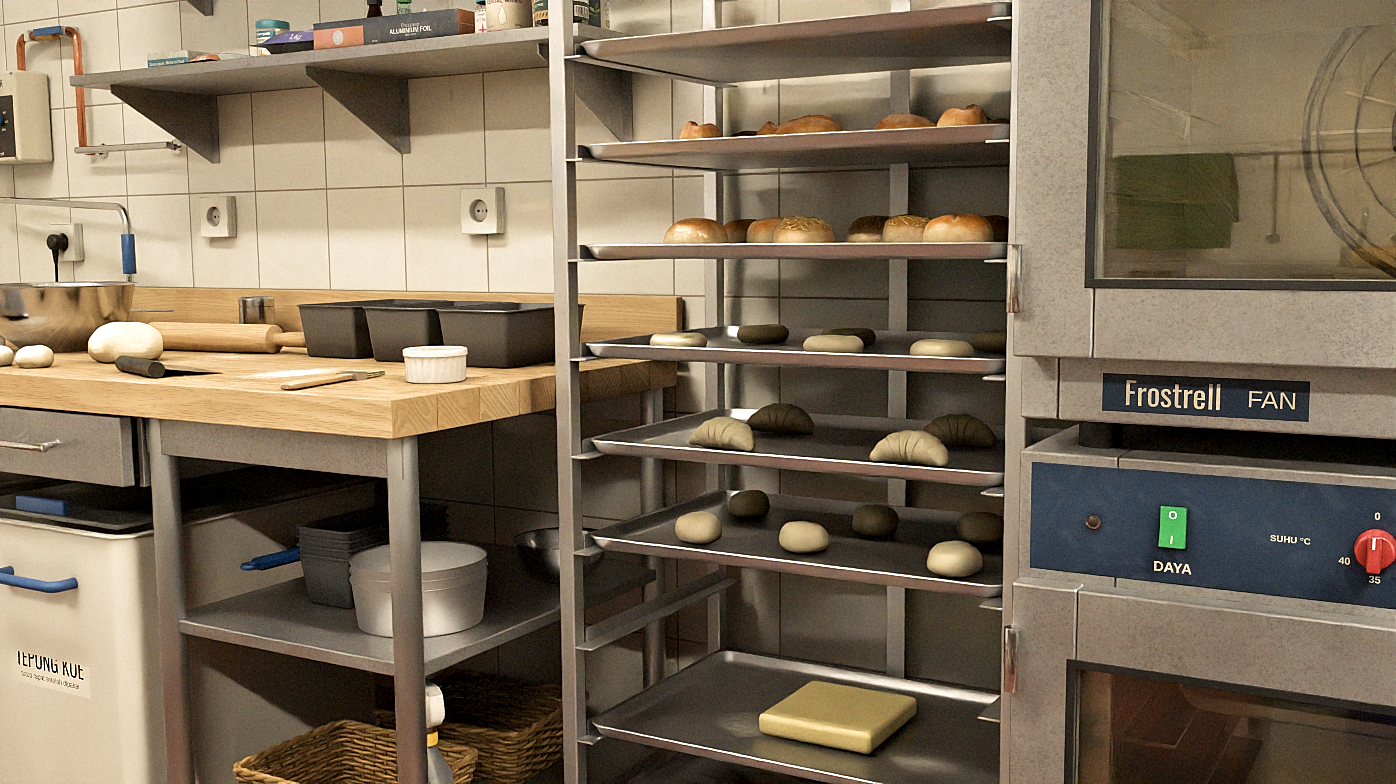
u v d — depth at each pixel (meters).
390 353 2.225
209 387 1.871
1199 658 1.173
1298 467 1.158
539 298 2.432
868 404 2.162
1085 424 1.275
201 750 2.202
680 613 2.380
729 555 1.795
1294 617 1.132
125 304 2.519
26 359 2.167
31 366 2.175
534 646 2.551
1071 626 1.226
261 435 1.884
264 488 2.385
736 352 1.758
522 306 2.335
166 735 2.046
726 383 2.287
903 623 2.130
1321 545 1.142
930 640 2.149
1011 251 1.196
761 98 2.202
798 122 1.797
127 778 2.110
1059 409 1.243
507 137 2.464
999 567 1.784
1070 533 1.248
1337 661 1.118
